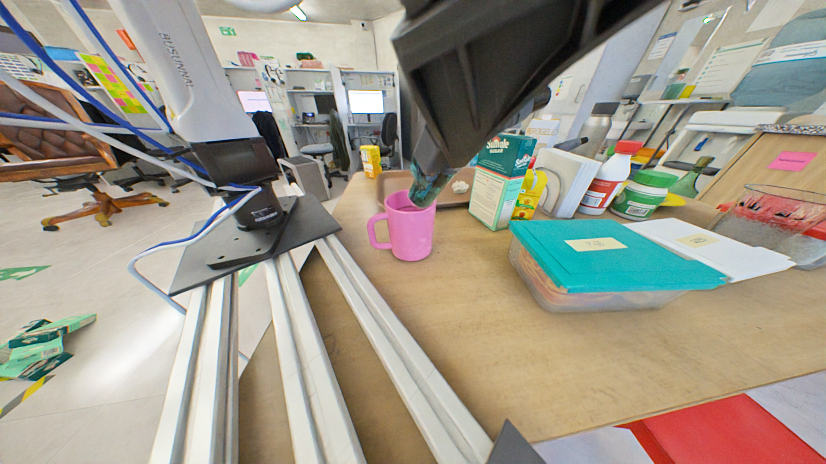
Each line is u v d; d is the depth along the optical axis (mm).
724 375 163
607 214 414
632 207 382
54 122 135
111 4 143
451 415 121
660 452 307
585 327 198
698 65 1320
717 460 292
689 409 342
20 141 1482
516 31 64
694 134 1203
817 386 703
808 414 638
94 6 3167
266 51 3832
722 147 1112
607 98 1744
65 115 132
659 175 350
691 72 1352
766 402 664
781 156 802
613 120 1847
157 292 253
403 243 259
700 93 1314
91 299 1009
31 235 1511
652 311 214
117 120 153
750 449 301
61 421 616
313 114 2824
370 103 2862
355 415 141
